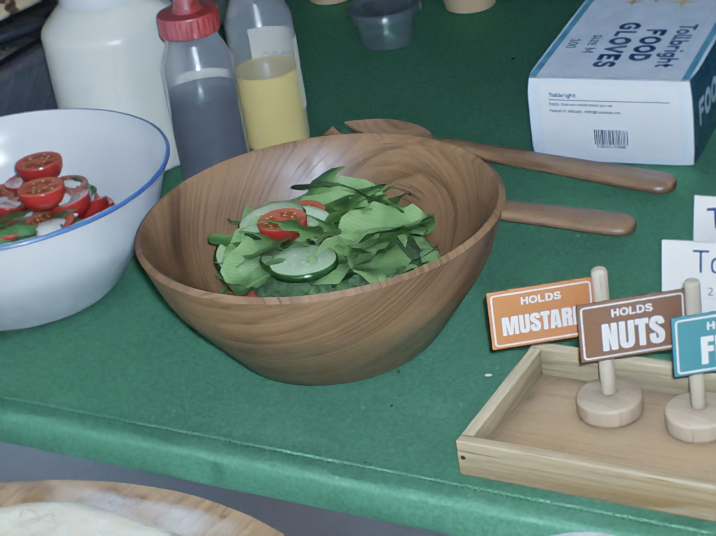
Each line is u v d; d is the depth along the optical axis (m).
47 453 0.993
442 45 1.482
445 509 0.898
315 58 1.496
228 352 1.003
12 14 1.402
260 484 0.956
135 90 1.280
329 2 1.612
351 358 0.975
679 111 1.188
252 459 0.956
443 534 0.873
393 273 0.983
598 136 1.221
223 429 0.987
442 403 0.980
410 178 1.100
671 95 1.185
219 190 1.098
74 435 1.013
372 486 0.919
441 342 1.040
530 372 0.965
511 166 1.226
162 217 1.058
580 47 1.257
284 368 0.988
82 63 1.269
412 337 0.982
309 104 1.405
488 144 1.286
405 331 0.968
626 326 0.884
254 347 0.967
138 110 1.287
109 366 1.070
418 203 1.096
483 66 1.426
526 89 1.370
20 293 1.076
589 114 1.215
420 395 0.991
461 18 1.534
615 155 1.224
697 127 1.201
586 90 1.208
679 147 1.202
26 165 1.160
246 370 1.043
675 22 1.275
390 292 0.935
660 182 1.169
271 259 0.997
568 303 0.906
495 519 0.885
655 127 1.201
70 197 1.147
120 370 1.064
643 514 0.864
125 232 1.094
